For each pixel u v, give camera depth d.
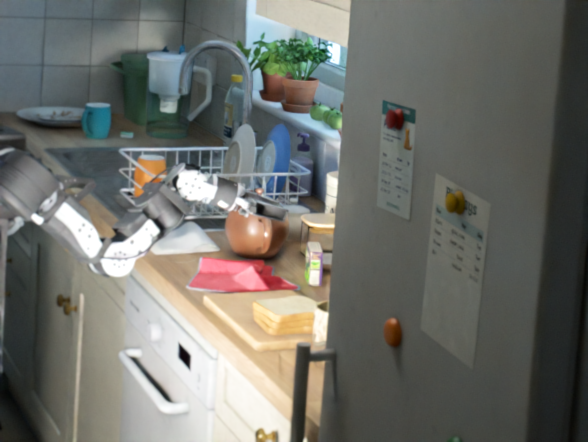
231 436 2.880
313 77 4.311
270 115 4.357
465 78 1.923
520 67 1.801
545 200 1.747
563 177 1.740
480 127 1.886
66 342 4.034
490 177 1.862
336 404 2.271
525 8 1.792
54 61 4.909
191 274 3.229
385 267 2.125
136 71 4.804
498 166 1.845
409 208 2.059
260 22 4.572
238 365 2.774
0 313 2.924
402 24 2.087
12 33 4.839
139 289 3.397
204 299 3.020
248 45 4.567
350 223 2.234
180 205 2.928
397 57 2.100
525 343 1.782
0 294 2.918
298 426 2.261
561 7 1.721
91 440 3.823
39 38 4.878
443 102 1.975
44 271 4.306
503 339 1.828
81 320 3.919
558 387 1.780
